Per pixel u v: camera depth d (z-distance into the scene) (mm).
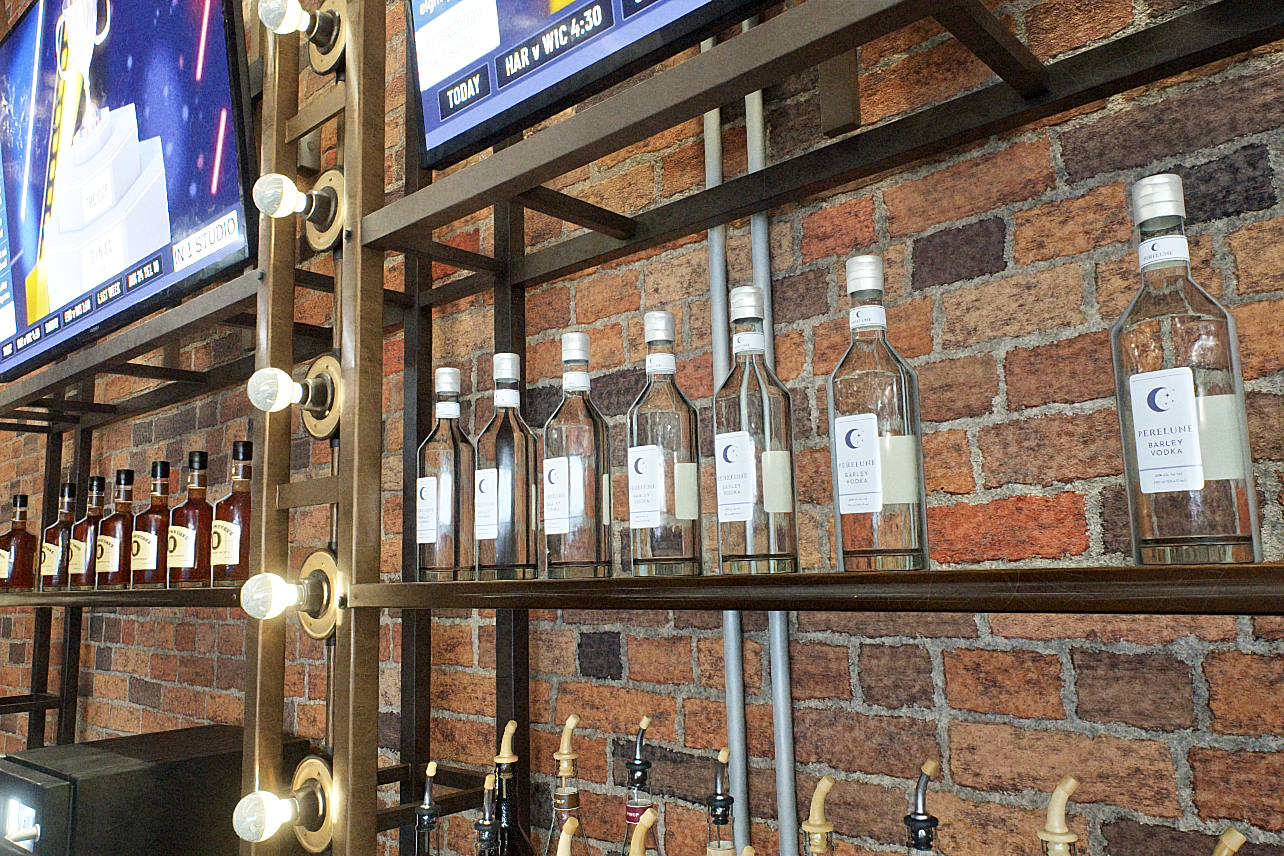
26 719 3016
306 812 1298
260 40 2110
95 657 2680
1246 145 888
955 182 1077
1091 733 933
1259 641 848
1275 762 833
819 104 1209
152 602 1625
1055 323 989
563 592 956
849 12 803
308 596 1336
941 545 1051
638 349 1384
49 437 2905
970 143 1069
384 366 1828
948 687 1032
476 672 1566
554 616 1453
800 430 1186
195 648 2266
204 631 2242
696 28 935
